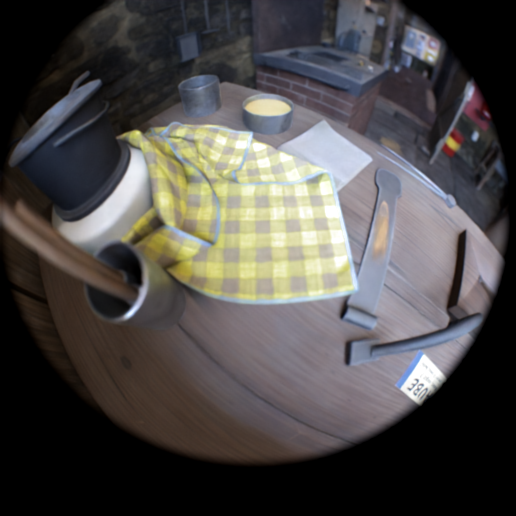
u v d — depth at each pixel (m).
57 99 0.443
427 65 4.135
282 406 0.134
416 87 3.249
